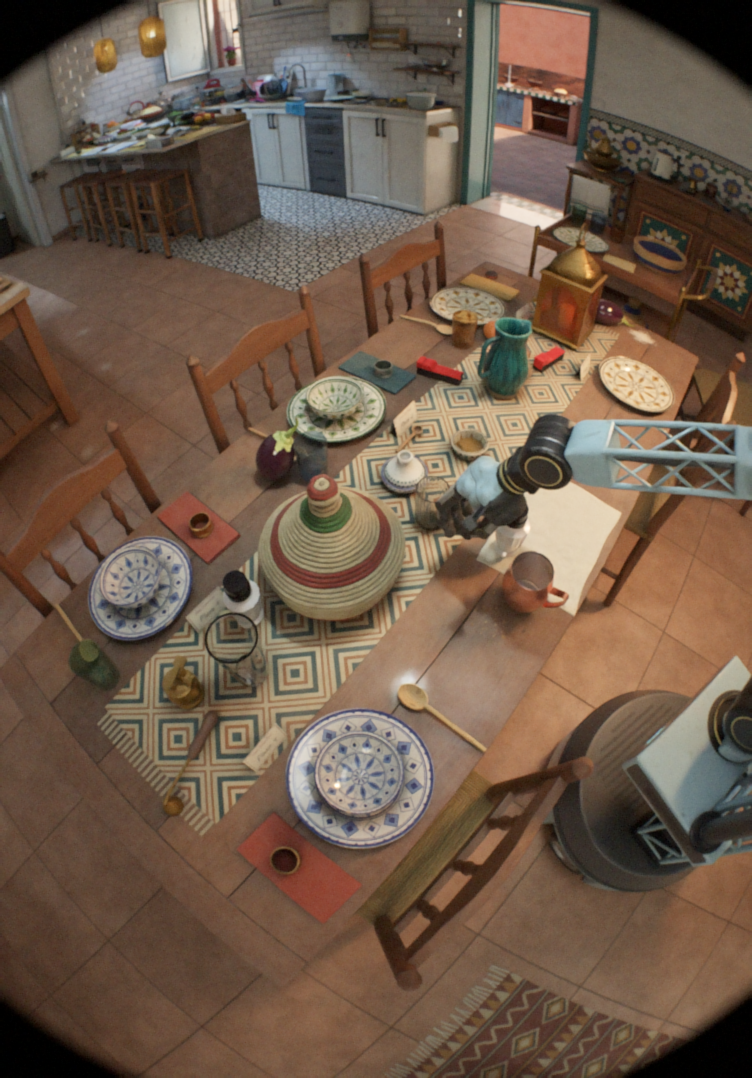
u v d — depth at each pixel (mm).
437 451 1211
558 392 1329
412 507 1124
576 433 676
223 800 797
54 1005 956
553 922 1204
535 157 5136
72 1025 921
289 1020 1044
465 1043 978
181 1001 1054
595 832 1106
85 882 1261
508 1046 956
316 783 758
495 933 1203
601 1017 975
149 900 1254
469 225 3598
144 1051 912
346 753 820
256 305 2932
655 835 1060
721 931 1073
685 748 845
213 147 2999
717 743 841
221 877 721
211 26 3455
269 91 3607
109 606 993
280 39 3264
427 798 781
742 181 2202
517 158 5028
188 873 721
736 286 2548
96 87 3232
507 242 3424
